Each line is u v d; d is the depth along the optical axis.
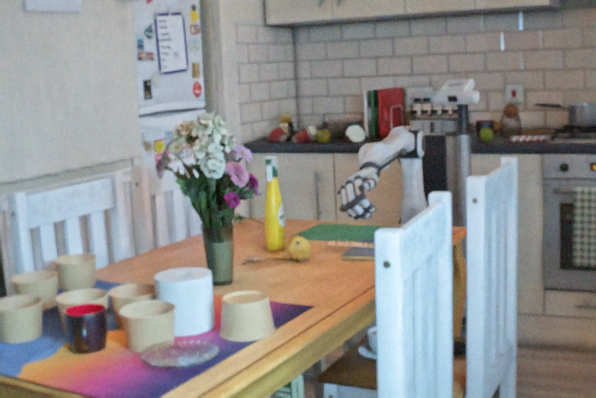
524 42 3.945
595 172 3.279
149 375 1.403
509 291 2.276
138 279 2.091
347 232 2.553
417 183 2.904
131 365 1.455
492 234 2.075
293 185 3.950
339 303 1.799
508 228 2.254
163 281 1.611
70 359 1.493
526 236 3.471
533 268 3.474
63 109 2.886
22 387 1.407
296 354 1.619
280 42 4.369
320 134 3.866
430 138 3.072
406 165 2.902
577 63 3.843
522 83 3.977
